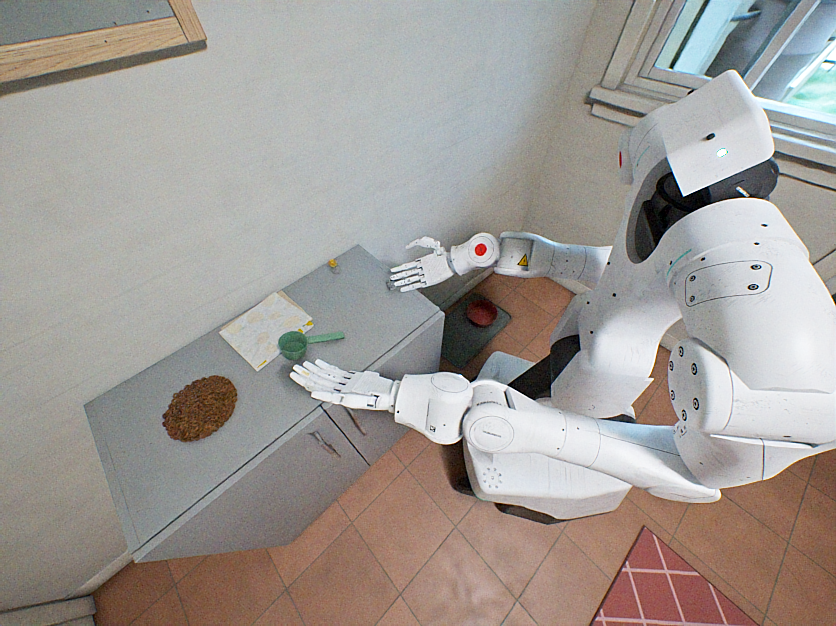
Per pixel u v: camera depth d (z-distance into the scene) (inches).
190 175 23.27
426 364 38.74
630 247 18.32
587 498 38.45
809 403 9.58
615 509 49.58
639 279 16.20
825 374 9.26
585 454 17.73
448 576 45.23
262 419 26.52
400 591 44.39
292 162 27.89
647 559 45.75
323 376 20.89
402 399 18.45
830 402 9.40
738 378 10.28
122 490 23.67
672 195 14.52
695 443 14.32
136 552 21.48
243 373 29.08
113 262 23.27
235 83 21.87
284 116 25.23
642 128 18.75
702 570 45.14
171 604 44.22
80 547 38.75
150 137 20.55
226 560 46.90
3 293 20.30
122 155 20.16
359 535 48.28
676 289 13.10
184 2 17.51
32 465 28.41
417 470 53.41
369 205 37.34
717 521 48.46
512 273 26.64
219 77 21.11
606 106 49.47
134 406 27.46
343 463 39.74
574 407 28.12
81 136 18.51
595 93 48.64
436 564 46.04
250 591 44.79
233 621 43.03
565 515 43.09
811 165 38.17
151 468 24.48
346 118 28.89
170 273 26.46
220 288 30.46
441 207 47.83
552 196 65.51
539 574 45.16
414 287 32.52
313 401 27.35
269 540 37.85
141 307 26.52
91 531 38.38
